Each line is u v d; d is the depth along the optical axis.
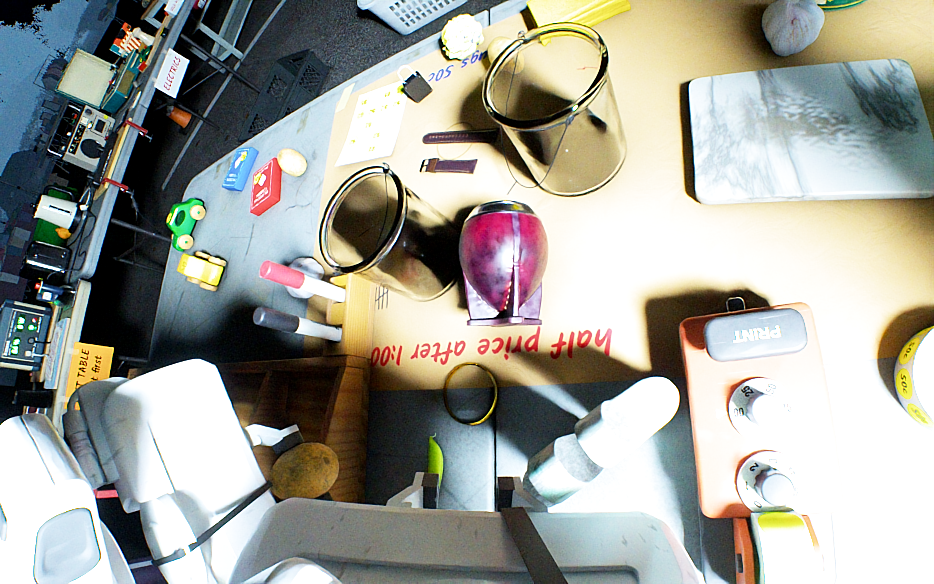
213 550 0.185
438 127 0.502
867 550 0.210
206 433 0.213
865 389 0.235
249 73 2.797
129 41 1.959
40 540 0.099
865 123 0.253
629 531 0.168
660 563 0.144
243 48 3.067
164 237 1.772
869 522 0.214
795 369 0.225
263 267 0.366
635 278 0.338
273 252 0.624
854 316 0.248
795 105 0.284
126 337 2.836
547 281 0.379
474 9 1.647
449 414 0.397
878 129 0.247
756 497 0.217
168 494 0.181
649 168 0.354
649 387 0.235
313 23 2.452
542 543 0.154
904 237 0.239
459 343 0.410
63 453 0.118
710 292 0.305
